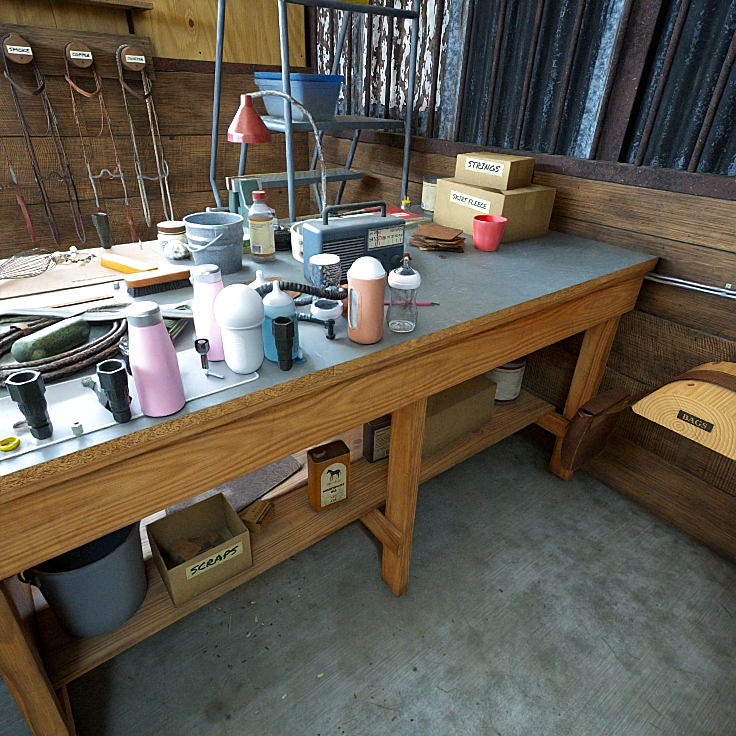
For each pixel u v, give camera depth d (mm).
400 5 2327
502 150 2000
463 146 2146
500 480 2065
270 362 941
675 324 1668
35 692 884
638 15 1563
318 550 1728
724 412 1209
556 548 1772
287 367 907
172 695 1322
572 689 1367
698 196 1522
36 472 684
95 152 2437
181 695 1322
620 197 1696
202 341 885
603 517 1909
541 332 1404
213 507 1366
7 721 1269
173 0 2387
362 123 2077
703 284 1561
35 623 1172
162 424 769
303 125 1926
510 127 2031
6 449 695
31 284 1230
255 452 935
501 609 1560
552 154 1863
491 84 1980
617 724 1300
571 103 1825
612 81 1640
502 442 2286
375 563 1689
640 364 1798
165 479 838
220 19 2044
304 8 2812
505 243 1714
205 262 1323
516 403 2028
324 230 1202
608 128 1714
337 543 1757
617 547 1788
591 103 1770
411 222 1869
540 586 1636
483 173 1738
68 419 764
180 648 1427
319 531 1419
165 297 1200
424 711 1305
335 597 1575
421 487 2013
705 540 1795
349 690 1342
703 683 1399
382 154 2569
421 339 1065
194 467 864
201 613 1518
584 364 1856
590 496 2004
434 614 1537
